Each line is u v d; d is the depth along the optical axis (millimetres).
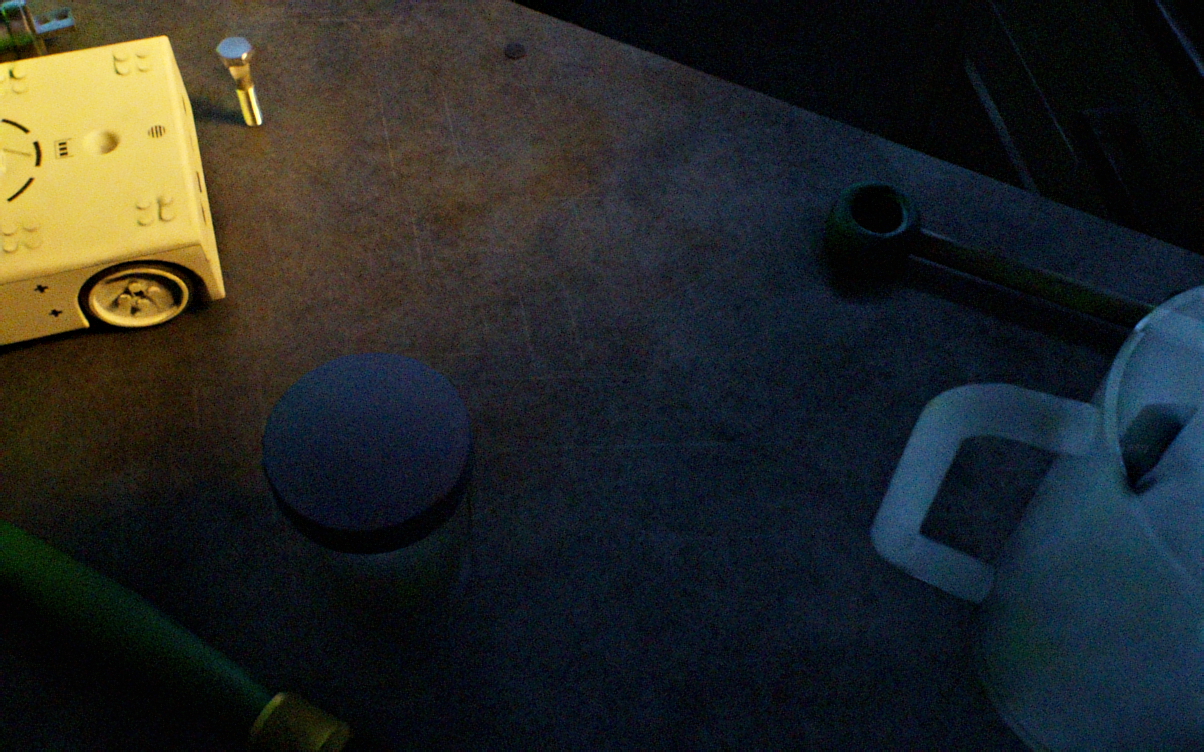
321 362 487
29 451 461
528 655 428
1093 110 997
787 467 471
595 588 442
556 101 567
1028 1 1121
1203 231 928
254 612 432
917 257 527
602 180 543
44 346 486
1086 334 510
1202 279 527
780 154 555
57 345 486
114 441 465
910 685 428
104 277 459
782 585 445
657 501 461
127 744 406
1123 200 958
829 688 426
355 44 581
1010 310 514
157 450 464
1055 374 498
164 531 446
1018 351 504
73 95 488
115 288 469
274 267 510
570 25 593
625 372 490
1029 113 1147
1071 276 525
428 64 576
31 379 478
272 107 557
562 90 570
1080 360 503
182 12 587
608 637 432
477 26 590
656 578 445
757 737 416
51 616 406
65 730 408
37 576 410
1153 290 523
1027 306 516
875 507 463
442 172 541
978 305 515
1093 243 535
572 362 492
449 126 556
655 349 497
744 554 451
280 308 500
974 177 553
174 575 438
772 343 501
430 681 421
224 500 454
